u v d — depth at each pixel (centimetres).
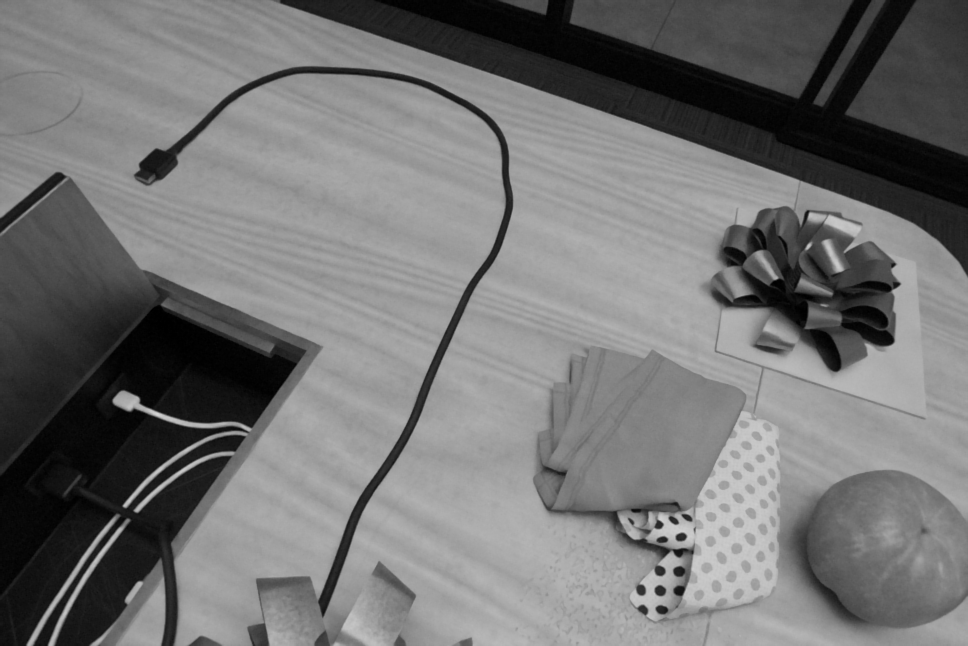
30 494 44.7
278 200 51.2
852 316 47.4
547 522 38.9
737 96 179.7
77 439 47.2
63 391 40.5
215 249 47.9
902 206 171.8
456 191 53.7
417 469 39.9
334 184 52.8
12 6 62.2
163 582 34.8
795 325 46.1
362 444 40.5
